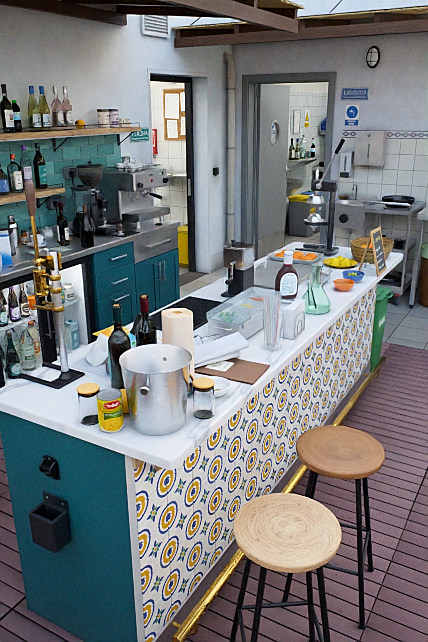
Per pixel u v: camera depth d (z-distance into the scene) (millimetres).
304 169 9045
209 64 5958
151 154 5361
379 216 5964
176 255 4960
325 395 3216
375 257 3171
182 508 1963
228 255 2797
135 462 1650
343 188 6136
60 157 4384
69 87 4360
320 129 9349
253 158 6702
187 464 1940
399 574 2373
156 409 1628
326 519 1727
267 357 2183
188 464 1947
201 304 2759
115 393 1688
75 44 4341
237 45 6260
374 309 3872
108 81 4713
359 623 2137
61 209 3985
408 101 5571
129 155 5097
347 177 5970
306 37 4760
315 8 5744
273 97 6822
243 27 5089
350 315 3382
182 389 1648
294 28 3998
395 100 5627
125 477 1700
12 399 1884
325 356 3092
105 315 4280
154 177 4652
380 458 2023
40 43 4060
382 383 4002
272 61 6121
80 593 2007
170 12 4431
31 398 1889
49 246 4043
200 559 2155
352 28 4562
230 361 2134
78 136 4244
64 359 1972
